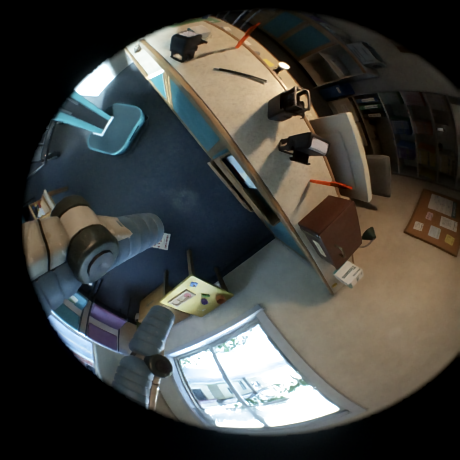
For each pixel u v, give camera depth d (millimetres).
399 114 938
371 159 965
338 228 417
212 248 1548
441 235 677
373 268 925
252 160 334
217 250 1585
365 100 995
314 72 1022
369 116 1165
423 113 622
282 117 280
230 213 1494
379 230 1130
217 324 1129
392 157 1586
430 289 514
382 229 1118
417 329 377
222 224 1500
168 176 1083
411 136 1051
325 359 560
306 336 769
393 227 1062
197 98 210
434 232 743
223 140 297
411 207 1065
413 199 1103
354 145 386
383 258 932
